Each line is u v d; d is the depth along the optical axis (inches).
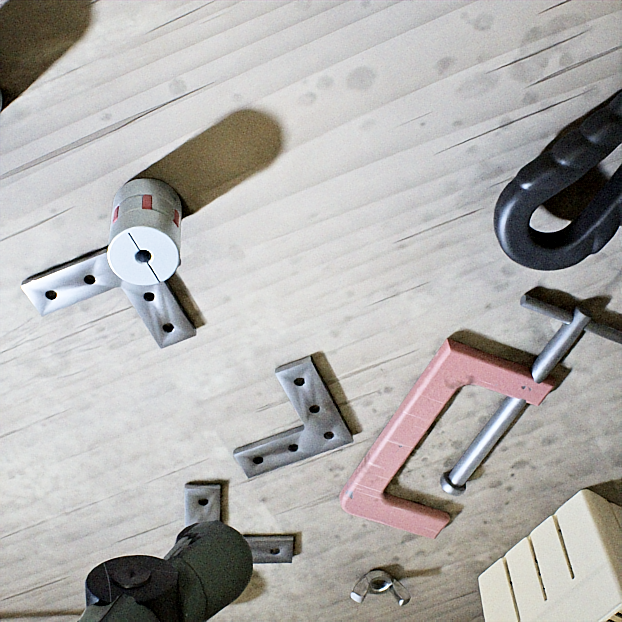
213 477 23.95
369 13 18.13
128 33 18.06
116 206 19.24
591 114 19.48
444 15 18.24
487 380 22.38
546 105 19.32
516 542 25.80
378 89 18.93
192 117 19.00
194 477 23.91
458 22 18.33
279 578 25.97
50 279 20.47
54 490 23.86
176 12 17.91
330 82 18.79
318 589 26.29
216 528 8.44
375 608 26.83
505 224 19.45
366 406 23.06
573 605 23.23
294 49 18.41
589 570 23.37
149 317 21.12
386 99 19.05
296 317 21.61
